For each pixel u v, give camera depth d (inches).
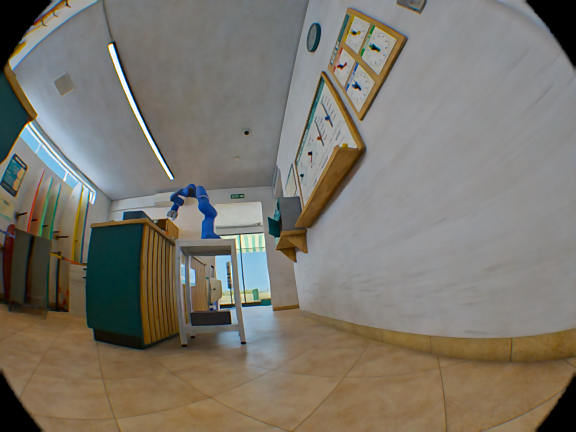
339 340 40.01
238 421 12.21
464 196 16.08
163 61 58.12
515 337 7.57
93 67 40.80
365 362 24.07
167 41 49.34
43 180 57.86
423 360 17.98
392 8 15.73
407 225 26.35
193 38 52.65
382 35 20.33
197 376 23.46
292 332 57.95
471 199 15.15
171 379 20.60
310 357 31.79
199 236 155.87
